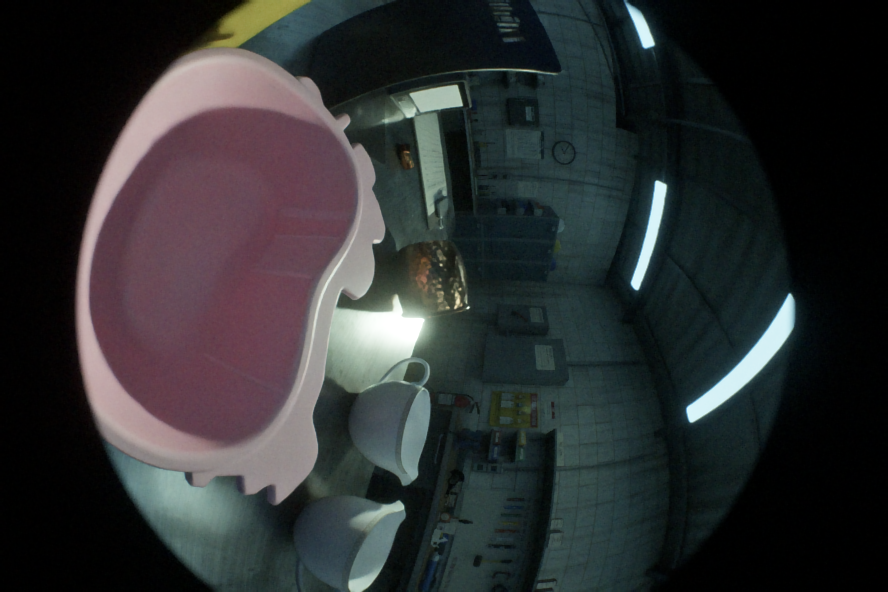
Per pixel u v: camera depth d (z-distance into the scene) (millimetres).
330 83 72
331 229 86
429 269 221
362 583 56
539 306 2384
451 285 229
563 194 1950
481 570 678
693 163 463
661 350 1360
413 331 352
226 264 64
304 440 60
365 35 51
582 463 1178
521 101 1277
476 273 2610
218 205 53
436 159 411
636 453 1008
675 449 726
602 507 800
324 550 56
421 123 296
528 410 1680
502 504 1111
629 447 1086
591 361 1811
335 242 82
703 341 713
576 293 2657
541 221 1900
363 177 90
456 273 232
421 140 307
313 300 69
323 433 140
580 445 1303
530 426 1565
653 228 1156
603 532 609
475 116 1579
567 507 935
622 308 2271
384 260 241
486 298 2881
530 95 1237
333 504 96
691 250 836
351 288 93
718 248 483
